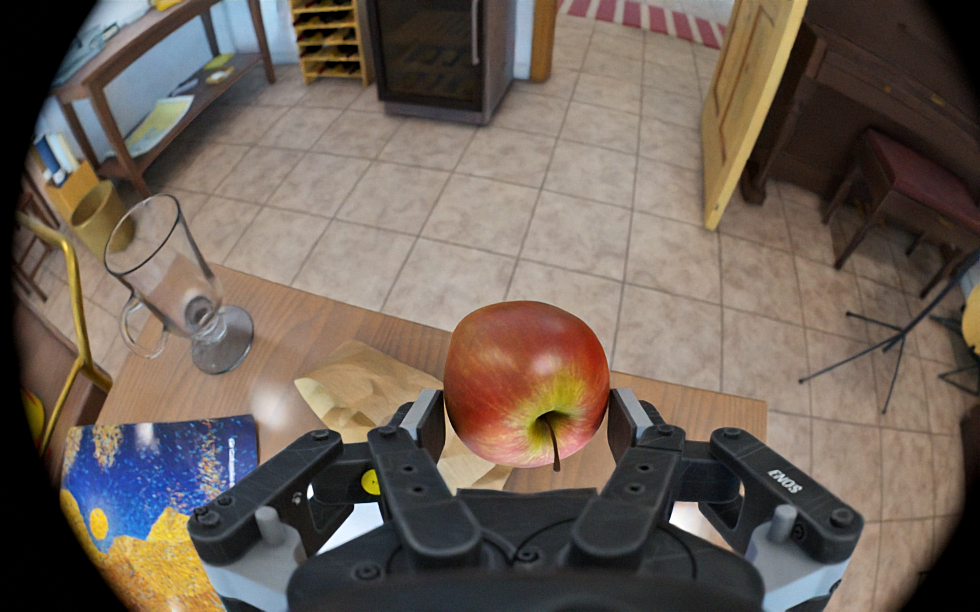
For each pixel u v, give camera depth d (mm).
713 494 106
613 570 58
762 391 1194
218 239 1461
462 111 1799
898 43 1031
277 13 2033
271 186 1632
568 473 303
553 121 1920
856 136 1462
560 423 148
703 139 1873
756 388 1200
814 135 1553
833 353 1272
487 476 290
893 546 840
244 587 60
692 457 109
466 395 140
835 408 1151
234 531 65
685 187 1705
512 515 82
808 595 59
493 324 147
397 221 1528
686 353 1268
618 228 1548
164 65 1733
